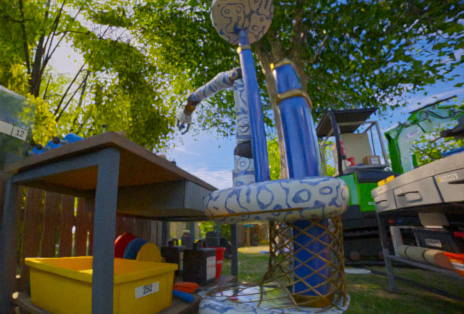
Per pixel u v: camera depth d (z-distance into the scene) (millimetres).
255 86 782
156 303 786
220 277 1499
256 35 922
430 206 980
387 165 2942
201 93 1156
